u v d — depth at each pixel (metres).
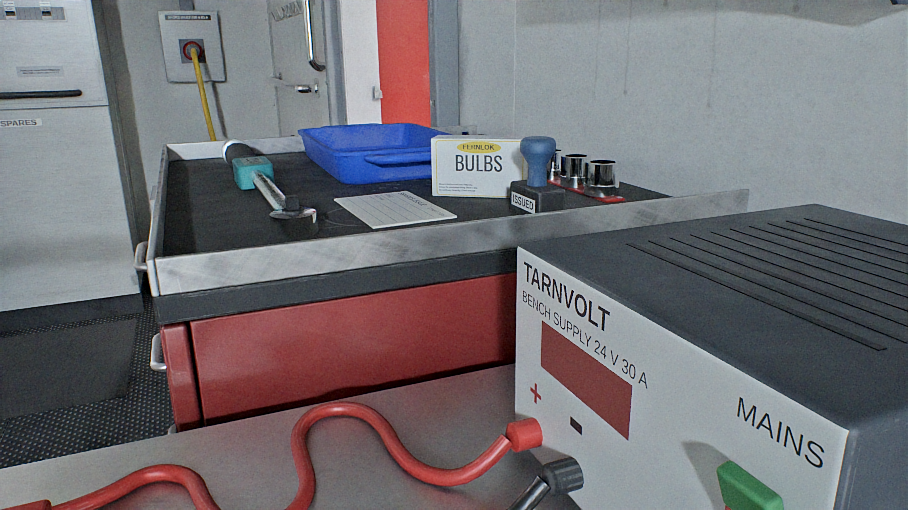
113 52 3.180
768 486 0.213
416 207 0.652
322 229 0.585
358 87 2.042
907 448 0.194
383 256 0.480
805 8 0.533
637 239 0.362
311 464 0.378
